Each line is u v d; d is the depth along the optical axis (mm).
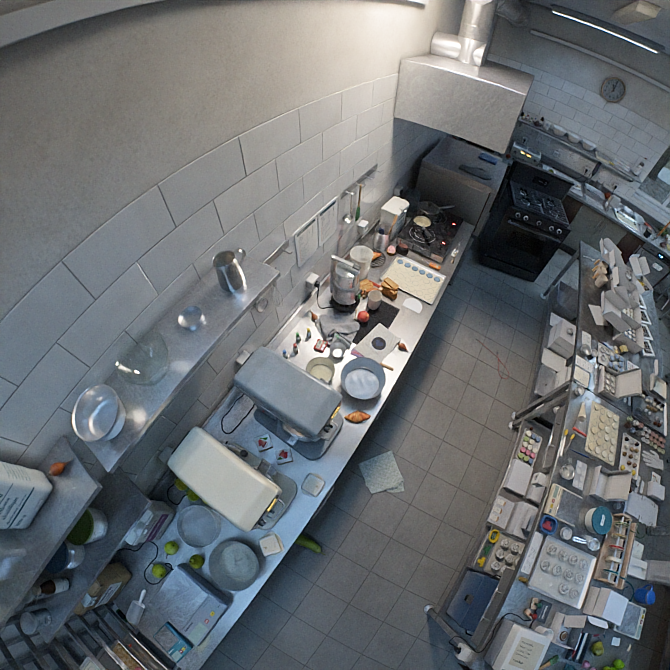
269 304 1465
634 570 959
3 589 402
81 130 402
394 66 1239
